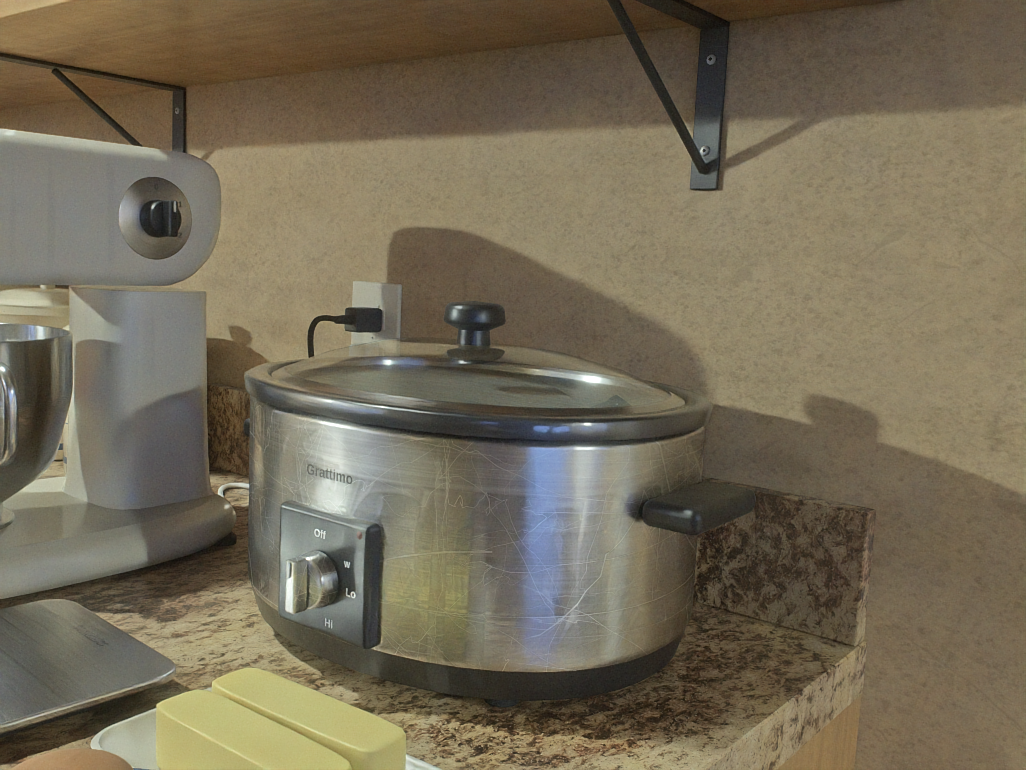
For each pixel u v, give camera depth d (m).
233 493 1.082
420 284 0.994
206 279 1.219
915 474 0.705
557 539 0.558
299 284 1.110
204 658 0.648
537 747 0.550
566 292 0.883
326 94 1.062
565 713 0.593
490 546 0.557
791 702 0.626
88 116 1.365
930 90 0.681
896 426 0.711
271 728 0.479
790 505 0.744
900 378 0.707
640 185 0.829
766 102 0.755
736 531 0.773
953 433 0.687
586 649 0.572
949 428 0.688
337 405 0.582
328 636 0.610
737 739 0.571
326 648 0.616
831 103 0.724
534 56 0.888
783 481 0.767
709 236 0.792
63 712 0.534
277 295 1.136
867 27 0.705
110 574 0.785
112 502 0.865
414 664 0.579
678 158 0.805
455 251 0.962
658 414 0.580
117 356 0.854
